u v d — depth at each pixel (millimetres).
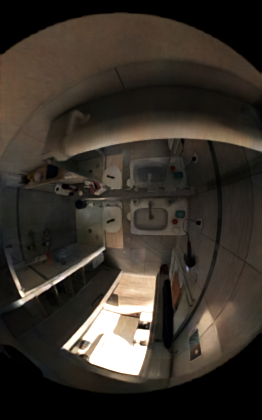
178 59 55
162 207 1194
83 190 1195
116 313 2144
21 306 570
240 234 256
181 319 436
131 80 139
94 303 1118
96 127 120
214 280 365
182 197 1121
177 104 133
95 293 1352
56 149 144
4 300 302
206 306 317
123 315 2063
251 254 163
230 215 347
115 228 1778
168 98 138
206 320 233
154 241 2006
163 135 110
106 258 2323
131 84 151
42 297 934
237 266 223
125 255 2183
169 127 98
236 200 301
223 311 163
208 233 580
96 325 1619
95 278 1792
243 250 215
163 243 1948
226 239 359
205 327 196
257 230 158
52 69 72
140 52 60
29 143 327
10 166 479
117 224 1768
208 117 74
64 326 587
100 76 124
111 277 1861
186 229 1092
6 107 103
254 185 180
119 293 2192
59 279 1018
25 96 111
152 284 1957
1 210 517
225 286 249
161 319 793
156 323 714
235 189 305
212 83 77
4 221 538
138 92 158
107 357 575
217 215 479
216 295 284
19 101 115
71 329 572
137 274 2079
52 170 545
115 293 2226
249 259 165
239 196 278
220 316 158
